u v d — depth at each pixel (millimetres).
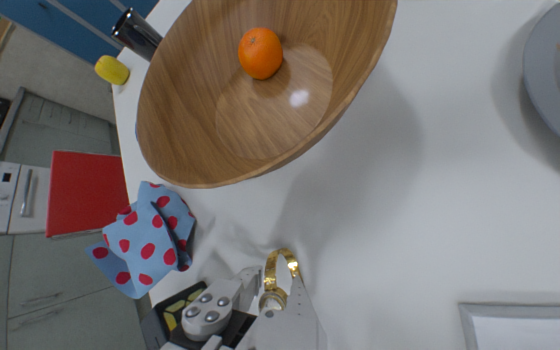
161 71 204
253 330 63
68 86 1543
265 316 71
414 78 154
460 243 116
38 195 985
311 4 178
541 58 106
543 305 92
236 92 243
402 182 140
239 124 225
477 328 93
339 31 164
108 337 844
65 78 1487
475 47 139
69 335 735
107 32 1195
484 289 105
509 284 101
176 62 216
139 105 180
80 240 1043
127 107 409
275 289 109
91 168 486
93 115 1858
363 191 150
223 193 214
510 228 107
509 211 109
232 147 221
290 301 93
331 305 139
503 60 129
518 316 88
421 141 141
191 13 200
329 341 134
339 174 162
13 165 958
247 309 105
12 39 1091
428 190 131
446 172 129
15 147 1046
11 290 669
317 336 63
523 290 97
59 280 840
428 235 125
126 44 322
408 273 124
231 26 223
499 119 122
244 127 220
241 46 192
